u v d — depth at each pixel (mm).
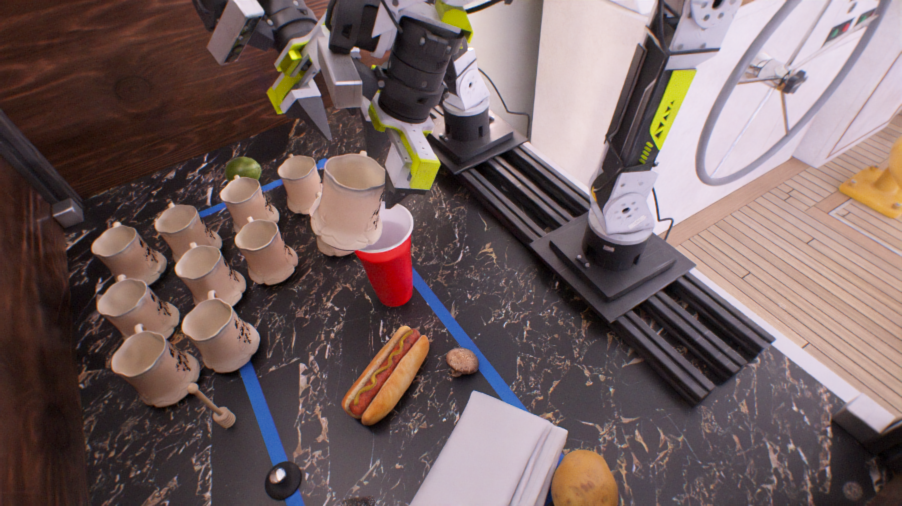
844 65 1449
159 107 955
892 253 1757
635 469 571
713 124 1205
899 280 1677
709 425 599
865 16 1583
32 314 672
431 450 602
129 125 946
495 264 796
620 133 576
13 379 564
